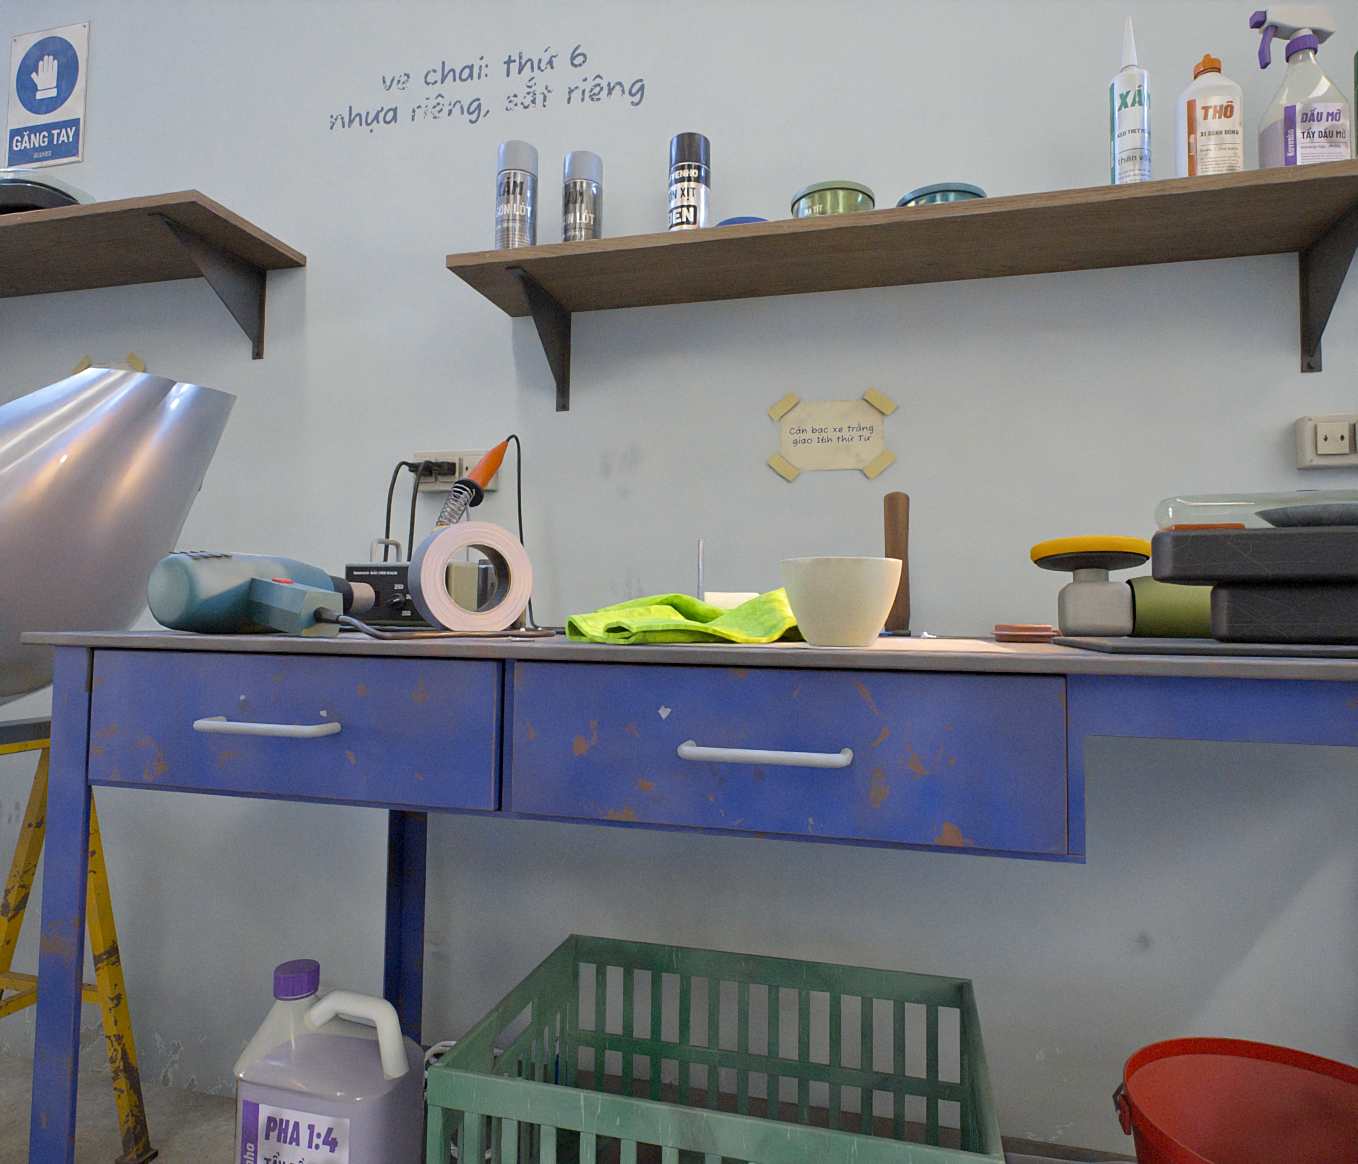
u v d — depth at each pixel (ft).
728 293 4.443
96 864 4.594
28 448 3.185
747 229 3.781
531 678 2.301
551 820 2.306
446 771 2.349
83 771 2.695
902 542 3.876
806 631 2.280
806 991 3.511
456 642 2.341
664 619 2.358
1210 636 3.191
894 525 3.881
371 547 3.742
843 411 4.343
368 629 2.429
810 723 2.108
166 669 2.605
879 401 4.286
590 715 2.253
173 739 2.584
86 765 2.701
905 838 2.036
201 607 2.656
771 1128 2.389
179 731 2.580
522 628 3.054
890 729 2.059
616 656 2.203
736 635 2.447
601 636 2.384
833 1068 3.465
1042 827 1.962
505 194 4.306
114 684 2.651
